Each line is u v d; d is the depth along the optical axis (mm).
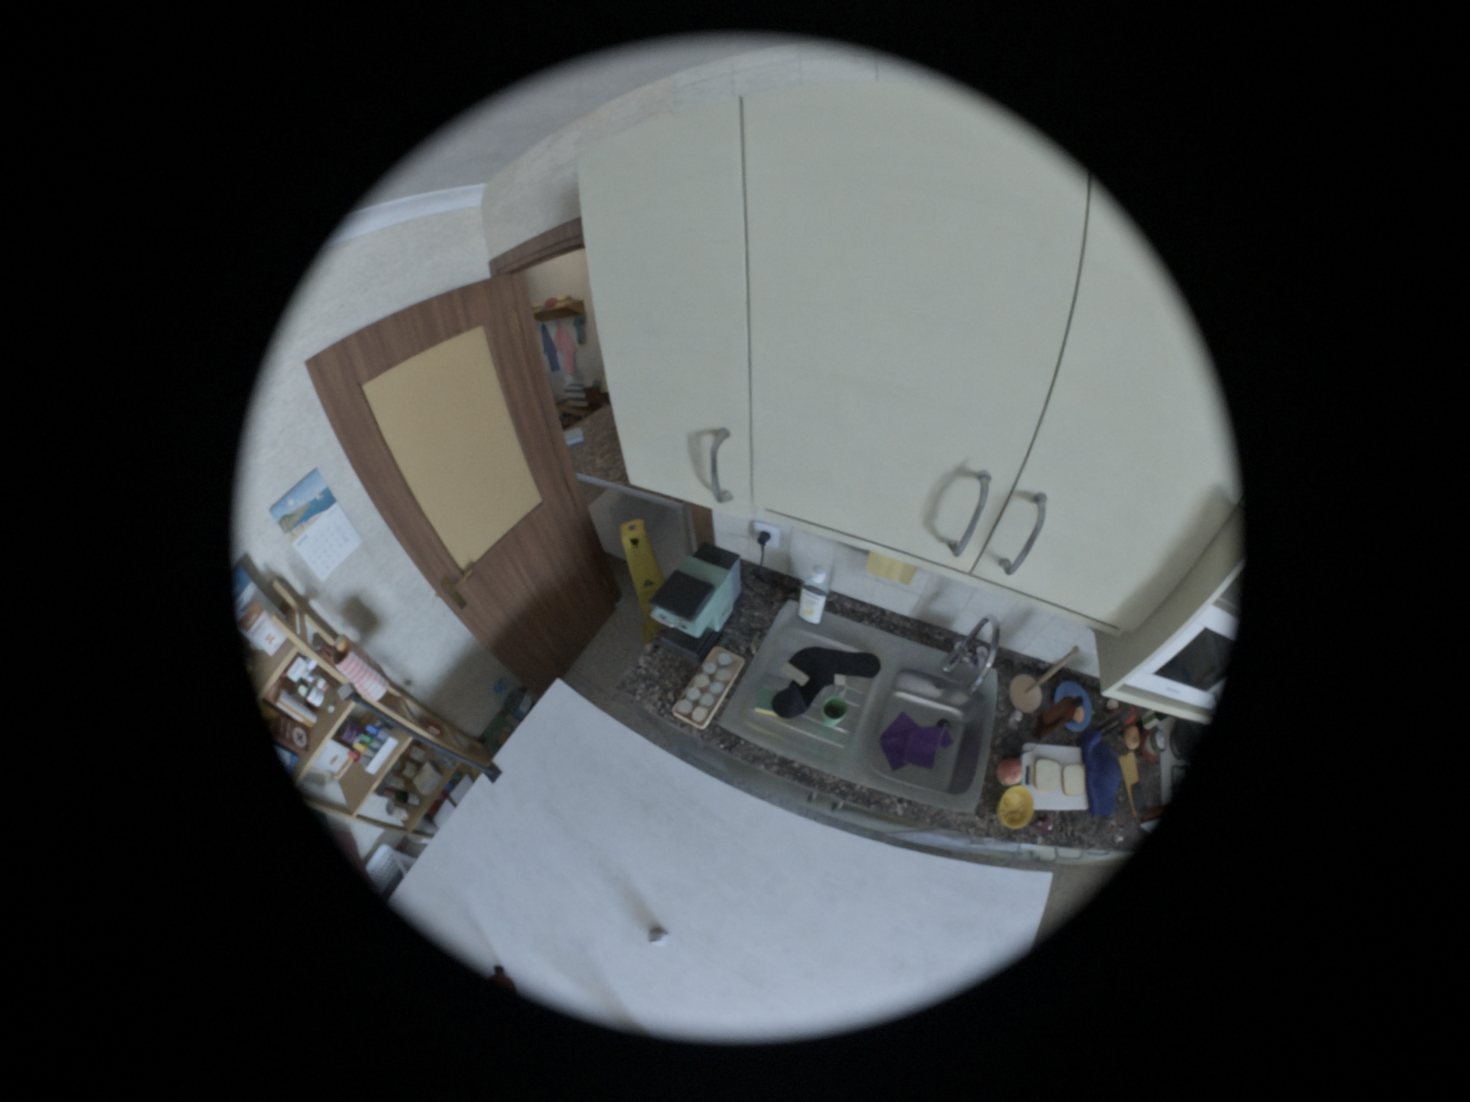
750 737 871
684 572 1038
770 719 918
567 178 591
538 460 1408
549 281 2951
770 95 191
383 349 622
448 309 771
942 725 955
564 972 391
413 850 912
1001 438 359
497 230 784
